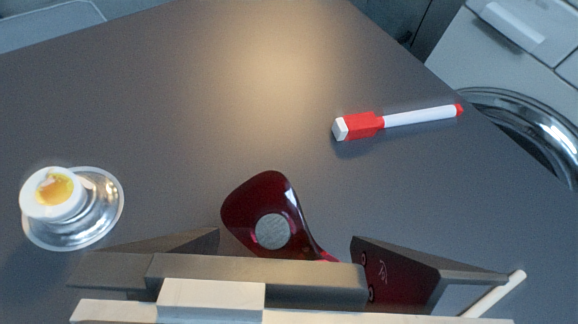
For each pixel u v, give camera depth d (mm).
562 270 263
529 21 615
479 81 749
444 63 793
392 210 267
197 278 75
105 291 209
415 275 102
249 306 71
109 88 285
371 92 329
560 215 289
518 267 259
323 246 244
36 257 212
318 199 262
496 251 263
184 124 278
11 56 286
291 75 324
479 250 261
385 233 256
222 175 260
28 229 219
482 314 236
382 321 76
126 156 256
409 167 291
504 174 303
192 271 77
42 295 203
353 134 287
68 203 200
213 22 345
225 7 360
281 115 298
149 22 331
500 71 703
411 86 342
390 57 359
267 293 78
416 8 1382
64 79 283
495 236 269
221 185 256
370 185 276
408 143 304
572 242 277
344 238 249
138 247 95
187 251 113
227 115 289
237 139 279
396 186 279
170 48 318
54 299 202
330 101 315
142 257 84
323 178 272
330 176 274
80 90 280
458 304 237
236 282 75
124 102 280
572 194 303
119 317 72
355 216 260
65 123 262
